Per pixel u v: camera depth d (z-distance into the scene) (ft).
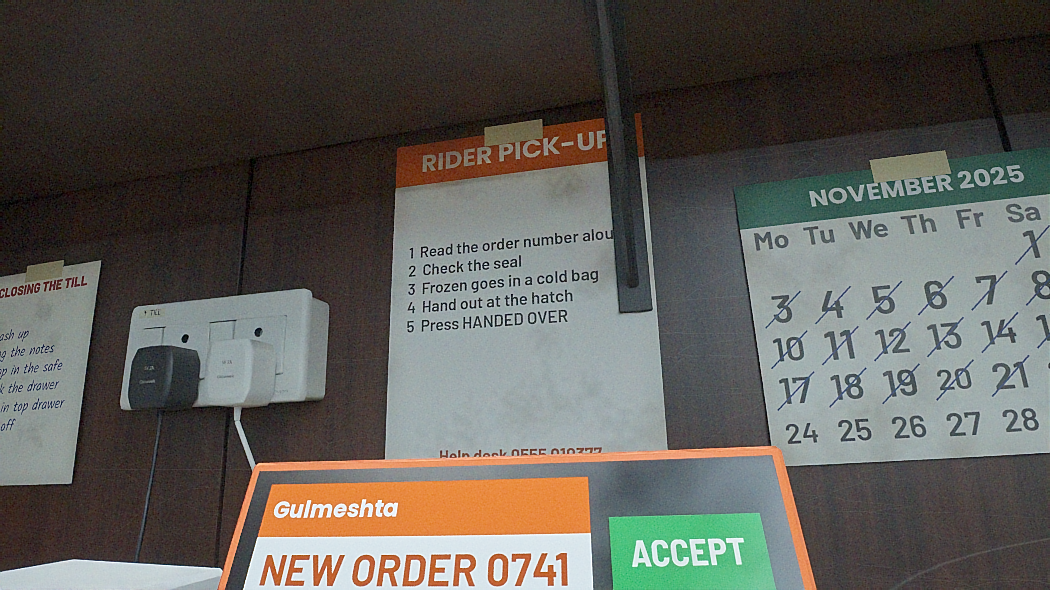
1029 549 1.075
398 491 0.847
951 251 1.227
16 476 1.668
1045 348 1.142
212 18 1.166
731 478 0.796
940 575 1.100
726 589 0.710
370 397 1.472
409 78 1.390
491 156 1.549
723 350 1.299
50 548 1.591
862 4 1.189
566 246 1.437
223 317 1.487
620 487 0.809
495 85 1.430
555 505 0.805
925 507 1.134
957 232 1.233
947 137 1.294
